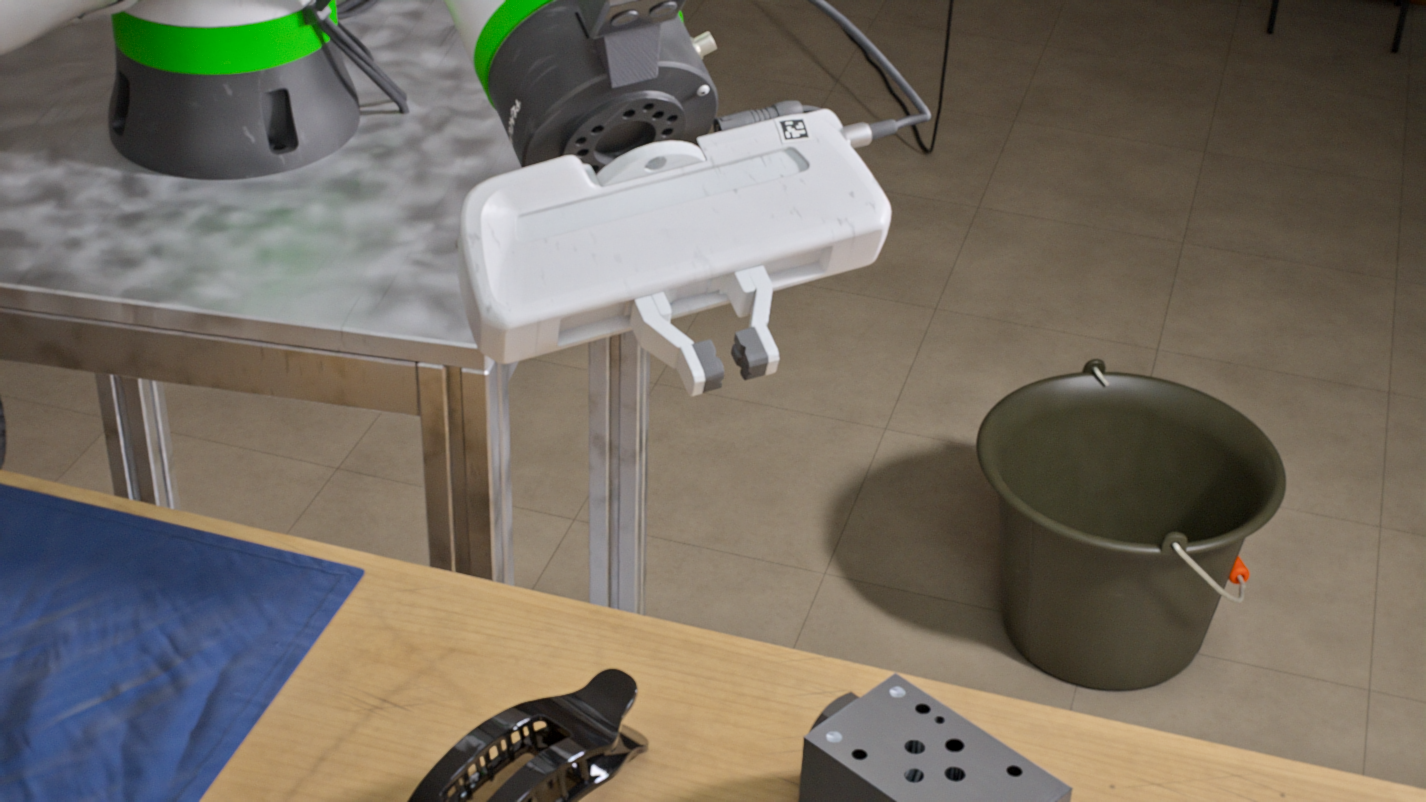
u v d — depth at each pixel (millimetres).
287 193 1241
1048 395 2299
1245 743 2174
